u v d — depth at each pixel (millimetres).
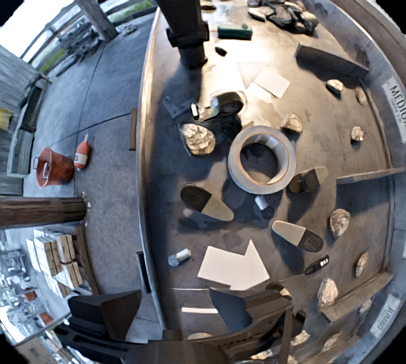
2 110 800
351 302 169
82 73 1563
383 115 202
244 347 51
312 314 210
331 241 229
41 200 787
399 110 123
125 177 1265
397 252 139
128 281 1182
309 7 246
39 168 1086
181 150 282
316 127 253
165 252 269
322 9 189
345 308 164
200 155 262
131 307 94
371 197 231
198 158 277
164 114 294
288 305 64
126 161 1278
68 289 1120
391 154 203
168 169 281
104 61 1508
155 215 278
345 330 174
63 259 981
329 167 244
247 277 245
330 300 182
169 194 278
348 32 165
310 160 251
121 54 1470
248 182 218
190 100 285
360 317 168
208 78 291
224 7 319
